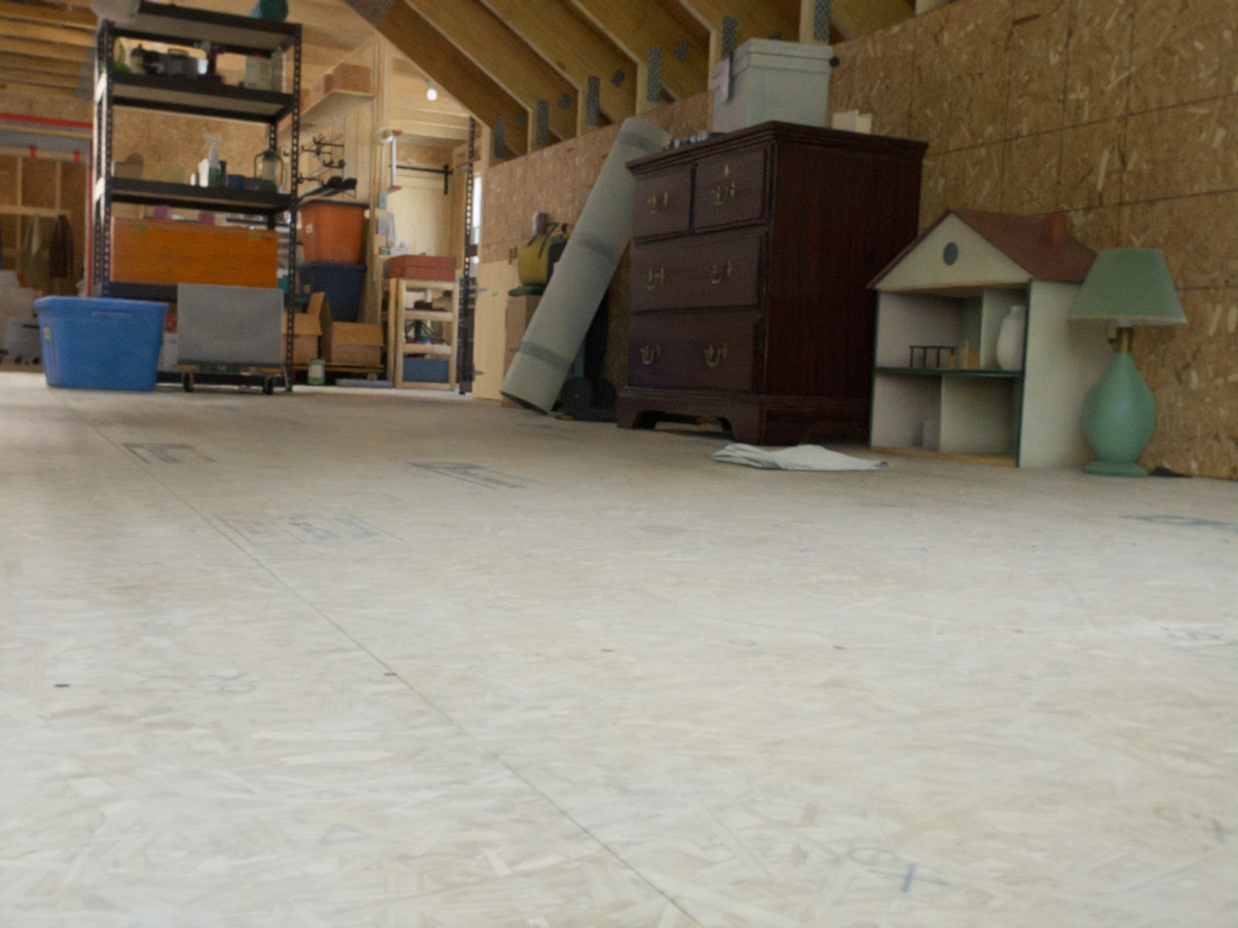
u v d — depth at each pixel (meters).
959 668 0.807
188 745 0.577
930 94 3.710
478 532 1.364
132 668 0.713
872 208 3.485
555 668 0.758
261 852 0.456
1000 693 0.745
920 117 3.749
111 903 0.409
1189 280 2.901
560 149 6.132
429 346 8.656
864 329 3.506
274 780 0.535
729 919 0.418
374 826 0.487
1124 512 1.938
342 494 1.690
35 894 0.413
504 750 0.591
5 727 0.592
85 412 3.575
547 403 4.910
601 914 0.417
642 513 1.623
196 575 1.022
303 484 1.802
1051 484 2.459
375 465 2.190
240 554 1.140
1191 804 0.558
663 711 0.672
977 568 1.261
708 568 1.181
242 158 13.001
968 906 0.437
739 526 1.528
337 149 10.270
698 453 2.946
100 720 0.610
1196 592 1.169
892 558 1.306
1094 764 0.611
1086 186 3.177
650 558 1.229
